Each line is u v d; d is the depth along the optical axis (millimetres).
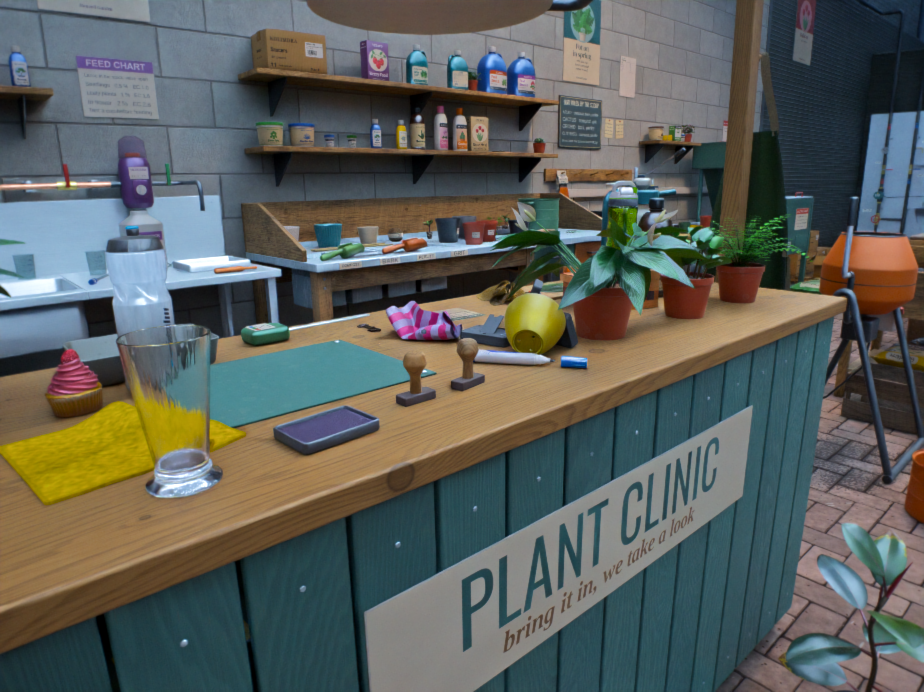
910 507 2201
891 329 2831
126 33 2563
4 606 408
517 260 3365
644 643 1093
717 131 5908
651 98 5104
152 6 2608
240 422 724
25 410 780
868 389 2439
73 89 2477
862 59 8125
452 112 3776
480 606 761
